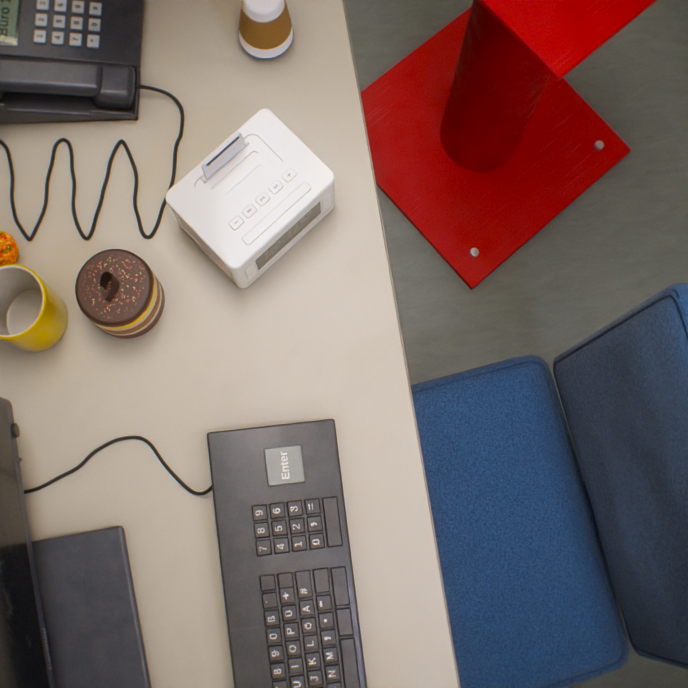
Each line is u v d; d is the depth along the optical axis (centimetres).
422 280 184.4
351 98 111.9
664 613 111.1
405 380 106.1
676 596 107.1
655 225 187.6
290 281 107.8
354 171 110.3
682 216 188.1
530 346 182.6
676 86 193.2
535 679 127.4
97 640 98.9
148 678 98.5
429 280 184.4
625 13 112.8
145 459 103.8
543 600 128.9
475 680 126.6
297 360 106.2
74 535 100.9
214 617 101.0
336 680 98.5
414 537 103.0
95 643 98.8
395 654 100.7
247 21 104.7
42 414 104.4
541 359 136.7
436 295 183.9
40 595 99.6
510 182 187.1
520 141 188.7
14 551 86.9
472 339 182.6
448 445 132.6
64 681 98.0
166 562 101.9
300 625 99.2
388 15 194.4
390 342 106.8
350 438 104.8
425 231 184.9
